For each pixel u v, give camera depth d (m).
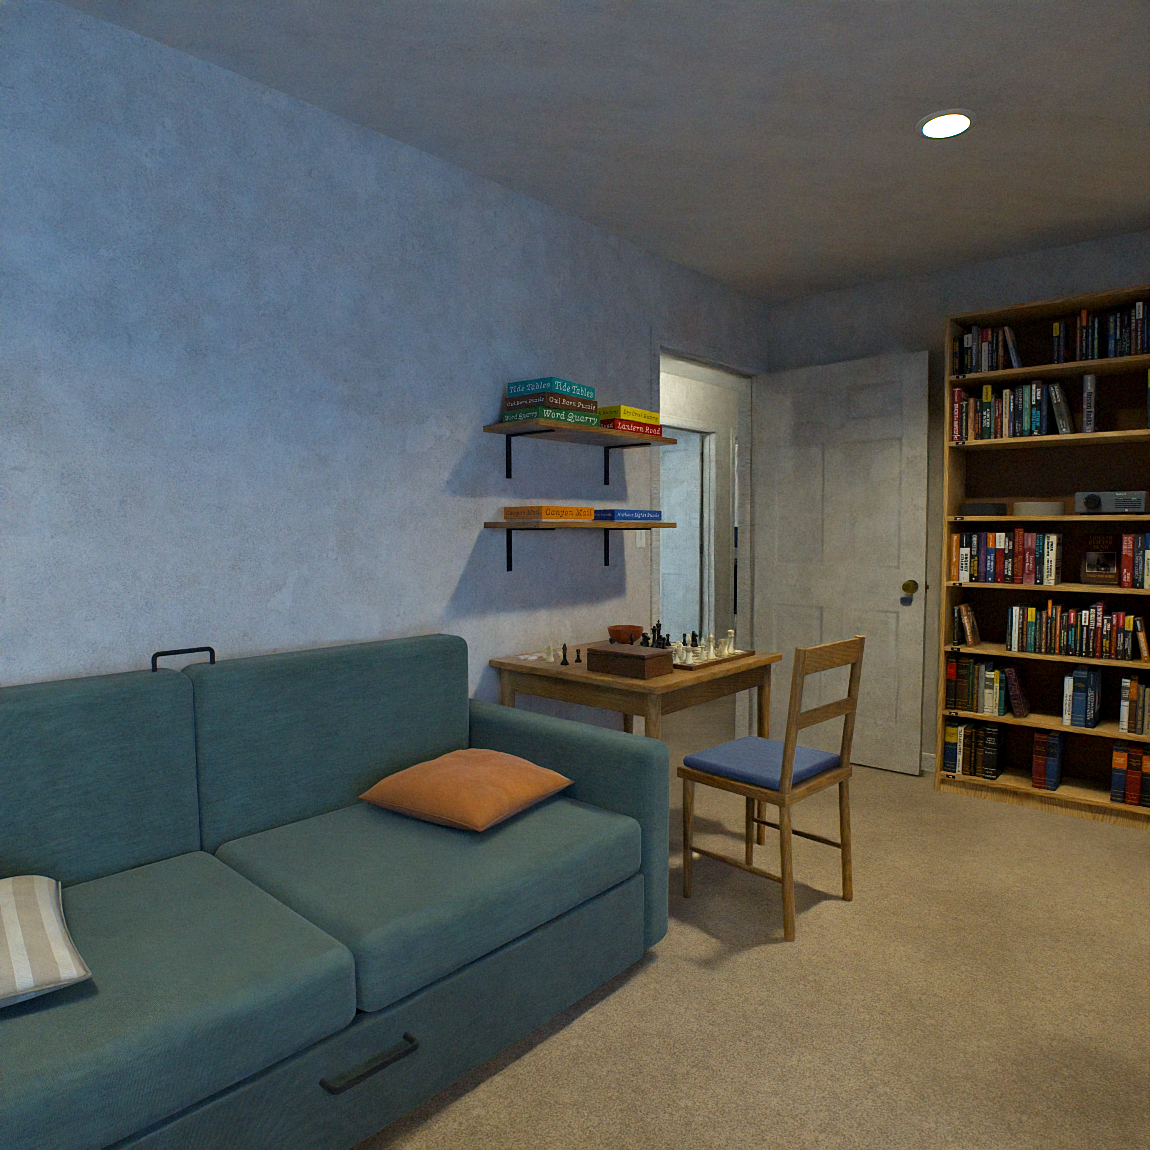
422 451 2.536
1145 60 1.906
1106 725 3.100
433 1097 1.574
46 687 1.599
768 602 4.147
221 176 2.002
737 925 2.293
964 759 3.398
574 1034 1.786
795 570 4.034
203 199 1.971
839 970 2.040
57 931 1.228
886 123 2.292
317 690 2.035
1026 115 2.214
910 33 1.850
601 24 1.840
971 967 2.033
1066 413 3.094
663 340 3.496
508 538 2.823
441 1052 1.516
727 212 2.989
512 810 1.923
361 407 2.358
